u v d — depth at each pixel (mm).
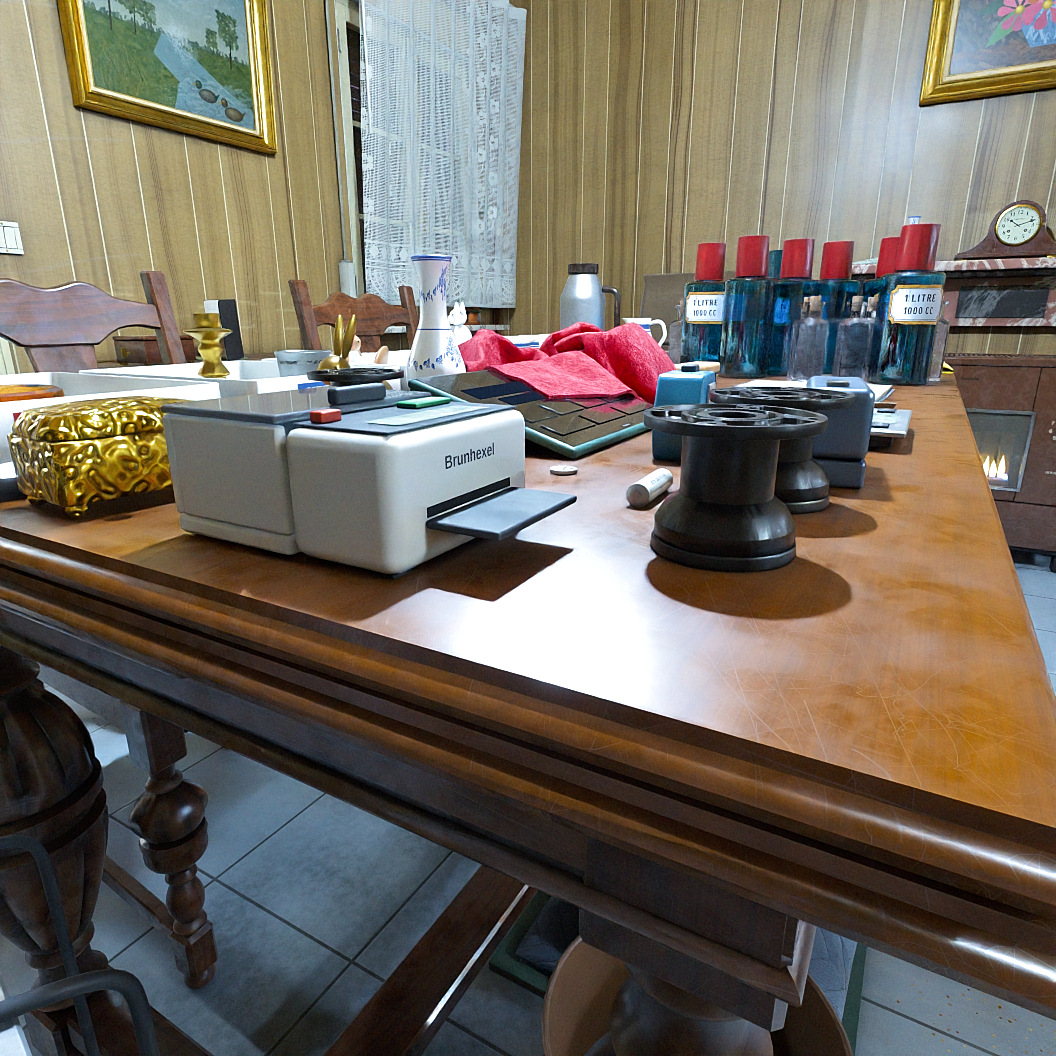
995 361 2359
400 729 244
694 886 271
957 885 158
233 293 2501
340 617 254
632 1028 344
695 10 3090
